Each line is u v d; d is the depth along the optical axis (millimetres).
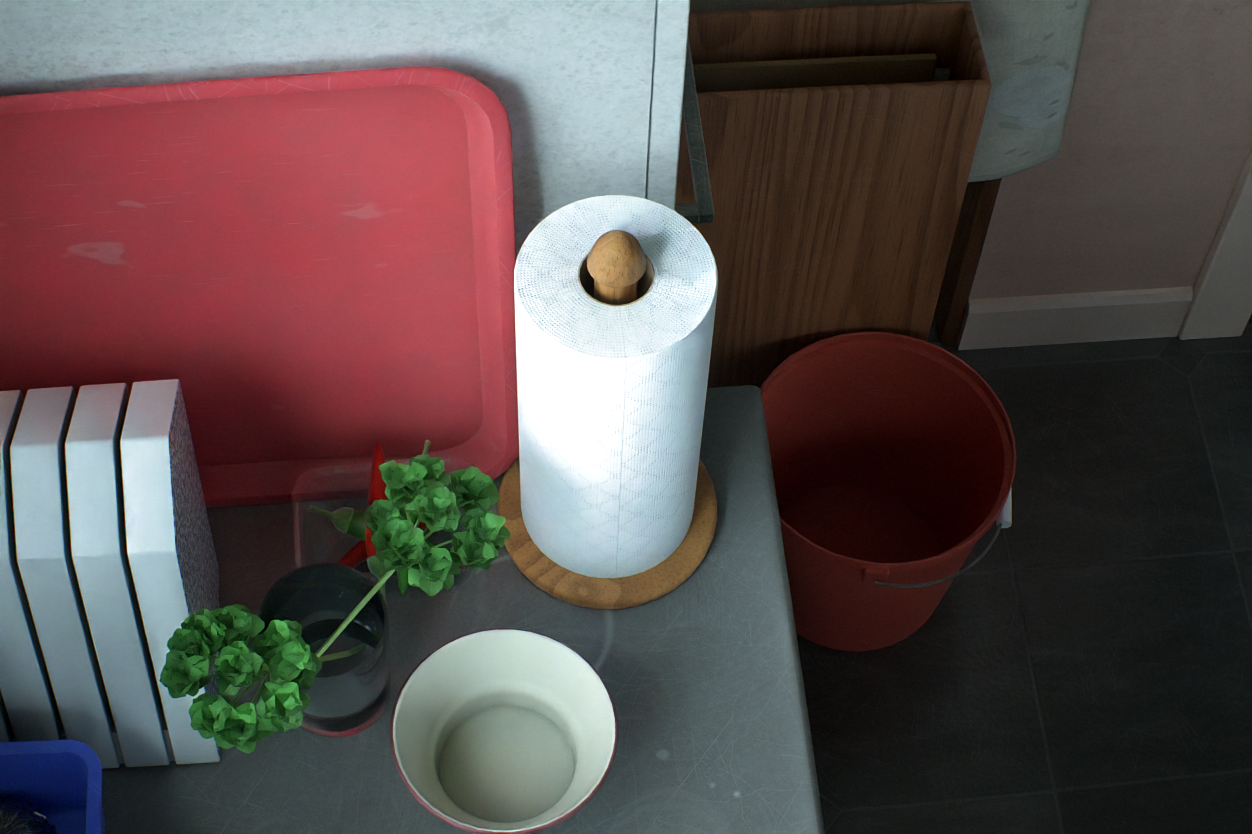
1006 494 2165
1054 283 2495
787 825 1280
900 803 2277
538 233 1172
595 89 1174
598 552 1316
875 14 1994
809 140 1992
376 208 1216
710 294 1155
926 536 2440
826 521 2447
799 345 2292
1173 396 2552
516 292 1154
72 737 1260
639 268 1142
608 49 1147
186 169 1178
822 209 2087
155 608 1195
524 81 1163
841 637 2331
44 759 1215
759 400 1437
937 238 2146
